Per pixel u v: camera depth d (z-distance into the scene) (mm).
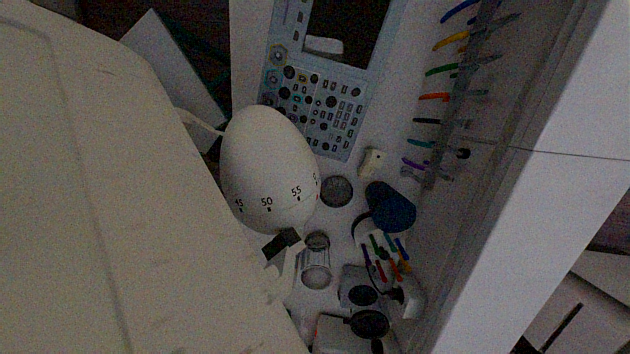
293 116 334
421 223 469
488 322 321
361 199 504
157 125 78
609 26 187
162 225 52
